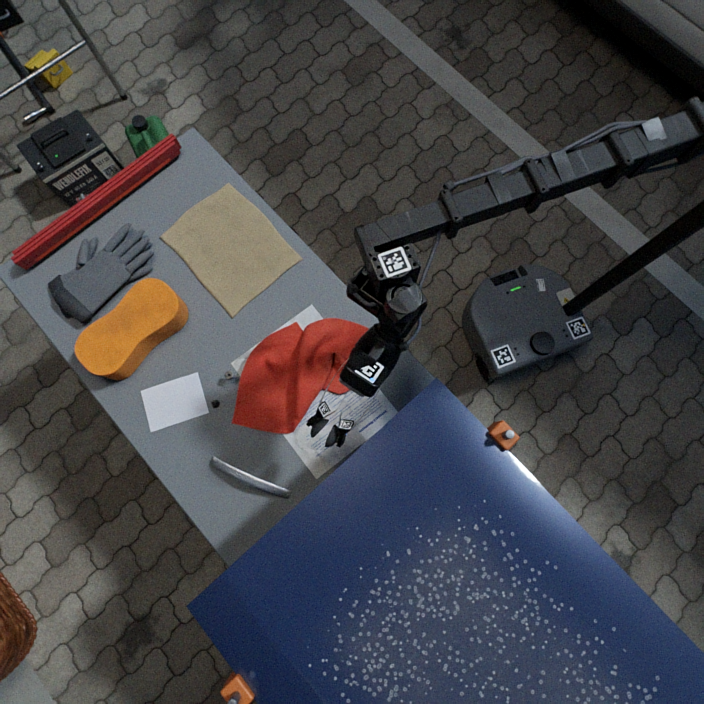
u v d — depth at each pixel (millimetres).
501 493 724
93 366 906
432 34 1915
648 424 1560
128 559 1464
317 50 1897
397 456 741
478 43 1906
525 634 673
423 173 1771
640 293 1664
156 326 924
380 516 717
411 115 1828
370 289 592
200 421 946
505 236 1713
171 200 1057
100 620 1425
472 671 662
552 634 674
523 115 1829
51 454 1536
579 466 1529
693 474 1524
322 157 1786
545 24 1926
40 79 1863
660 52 1644
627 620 682
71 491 1510
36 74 1563
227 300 1000
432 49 1899
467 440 745
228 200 1054
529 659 666
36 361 1606
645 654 672
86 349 913
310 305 1001
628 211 1737
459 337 1627
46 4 1942
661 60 1697
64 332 987
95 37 1909
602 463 1532
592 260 1692
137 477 1520
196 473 923
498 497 722
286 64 1882
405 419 756
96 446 1542
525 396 1581
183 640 1413
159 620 1425
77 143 1586
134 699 1379
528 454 1538
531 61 1886
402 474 733
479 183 1762
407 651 669
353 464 740
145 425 944
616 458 1535
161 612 1430
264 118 1825
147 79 1865
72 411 1568
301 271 1018
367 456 742
